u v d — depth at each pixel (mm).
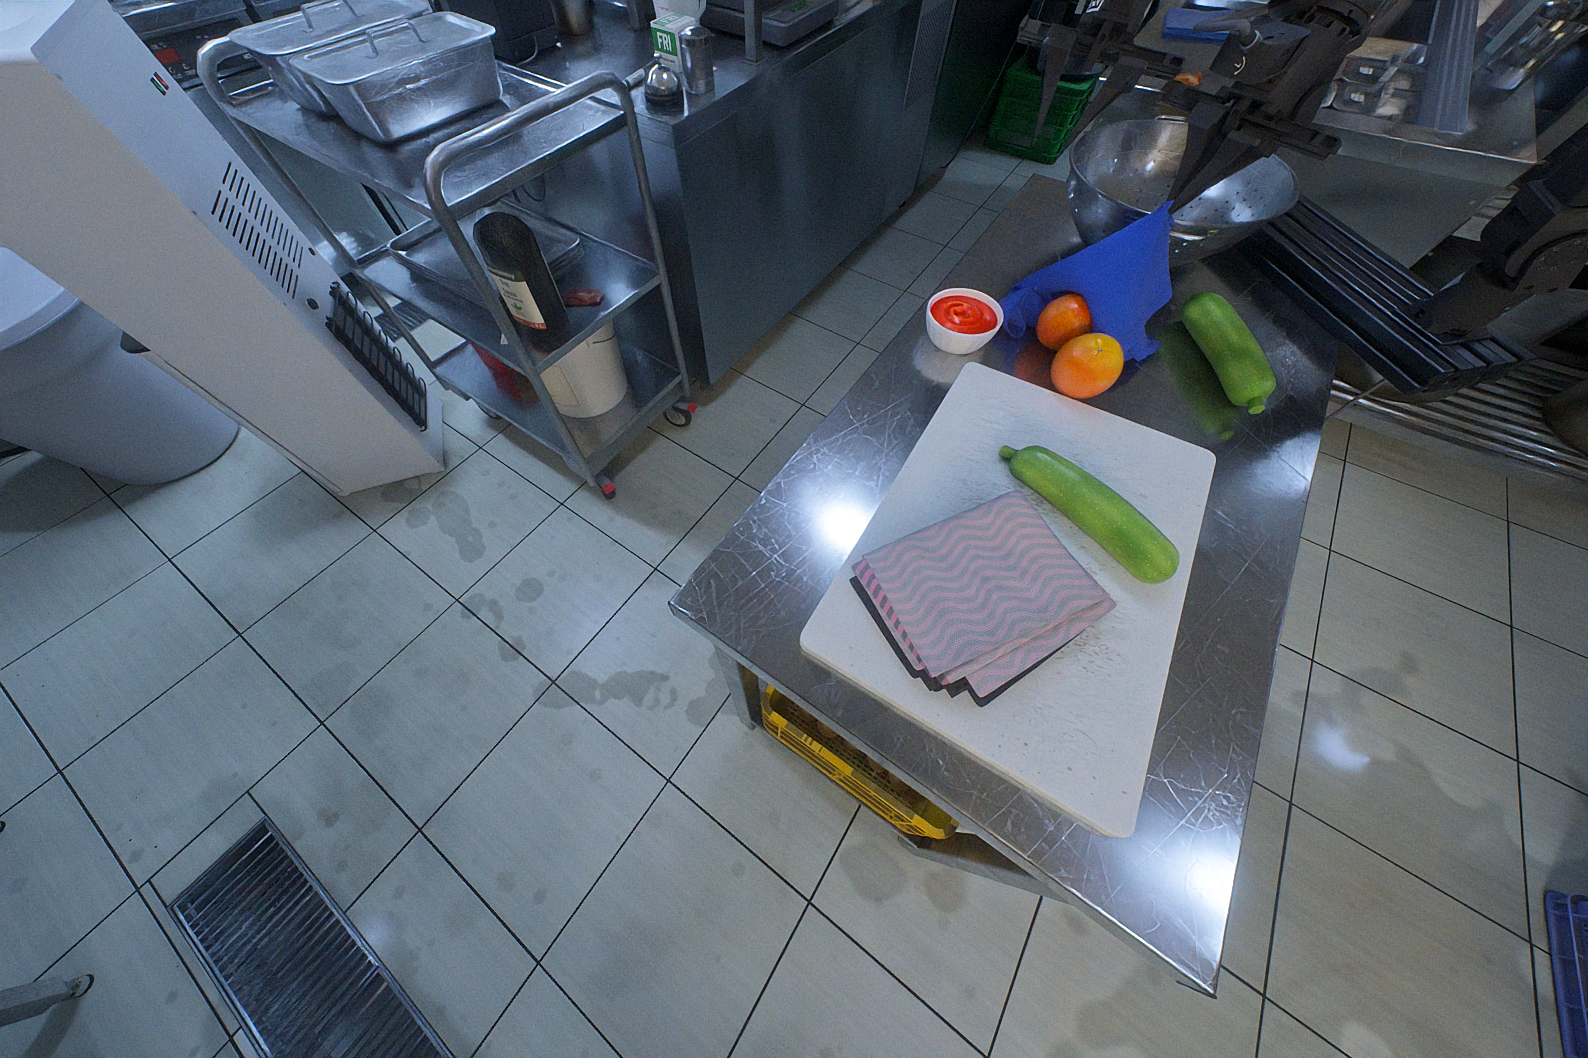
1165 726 438
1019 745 417
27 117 804
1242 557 520
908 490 548
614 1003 983
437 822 1139
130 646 1355
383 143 918
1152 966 1006
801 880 1078
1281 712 1245
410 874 1091
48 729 1253
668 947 1024
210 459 1650
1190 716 442
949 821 782
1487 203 1104
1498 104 1017
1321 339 686
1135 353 628
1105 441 581
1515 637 1339
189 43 1439
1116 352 570
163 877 1097
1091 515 493
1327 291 688
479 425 1742
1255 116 488
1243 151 492
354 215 1889
